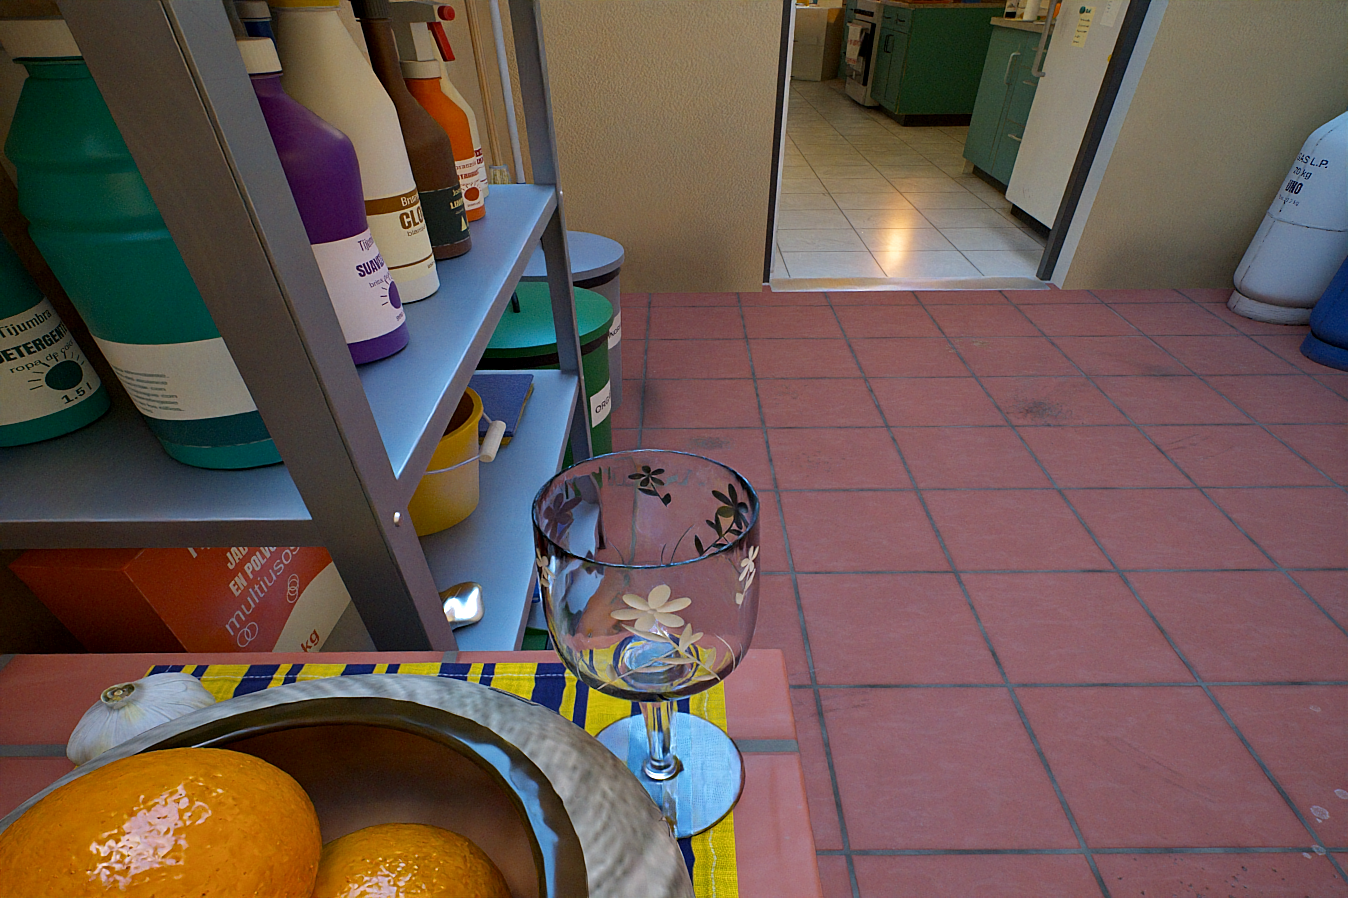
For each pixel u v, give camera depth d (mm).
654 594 206
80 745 328
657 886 225
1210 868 1009
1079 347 2390
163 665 399
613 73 2309
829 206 3825
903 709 1229
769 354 2363
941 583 1480
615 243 1834
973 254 3171
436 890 232
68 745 332
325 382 351
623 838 233
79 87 337
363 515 411
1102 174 2535
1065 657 1319
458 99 920
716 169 2510
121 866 185
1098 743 1173
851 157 4809
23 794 337
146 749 253
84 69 337
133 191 351
